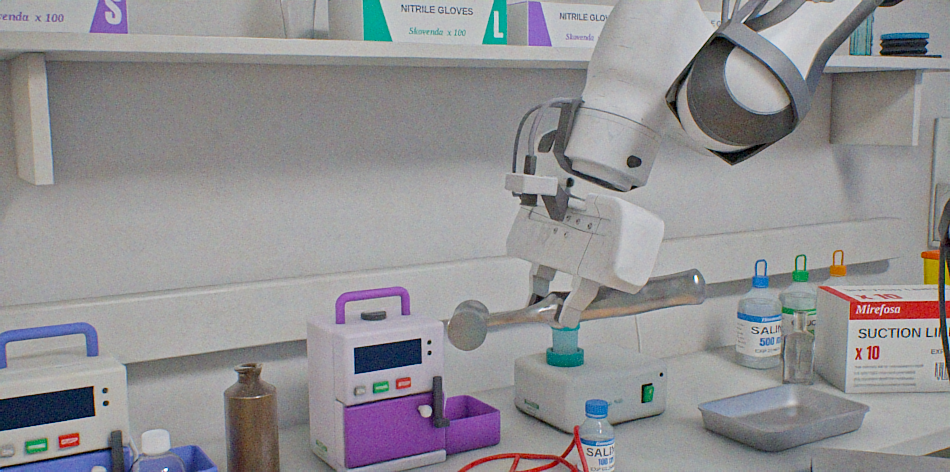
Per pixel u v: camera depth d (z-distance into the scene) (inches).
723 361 72.97
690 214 74.32
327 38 57.59
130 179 52.72
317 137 57.99
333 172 58.78
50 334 43.90
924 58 71.84
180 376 55.38
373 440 50.25
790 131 31.46
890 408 61.30
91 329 44.81
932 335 64.16
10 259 50.10
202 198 54.86
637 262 32.00
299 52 47.02
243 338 55.01
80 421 42.59
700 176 74.40
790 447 54.19
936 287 68.21
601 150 33.88
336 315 51.28
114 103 51.84
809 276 82.20
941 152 88.82
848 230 81.10
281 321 56.07
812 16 31.17
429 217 62.56
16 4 42.57
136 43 43.09
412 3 52.41
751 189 77.41
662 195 72.63
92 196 51.81
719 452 53.80
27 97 43.01
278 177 57.02
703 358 73.90
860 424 57.03
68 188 51.15
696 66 31.50
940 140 88.54
